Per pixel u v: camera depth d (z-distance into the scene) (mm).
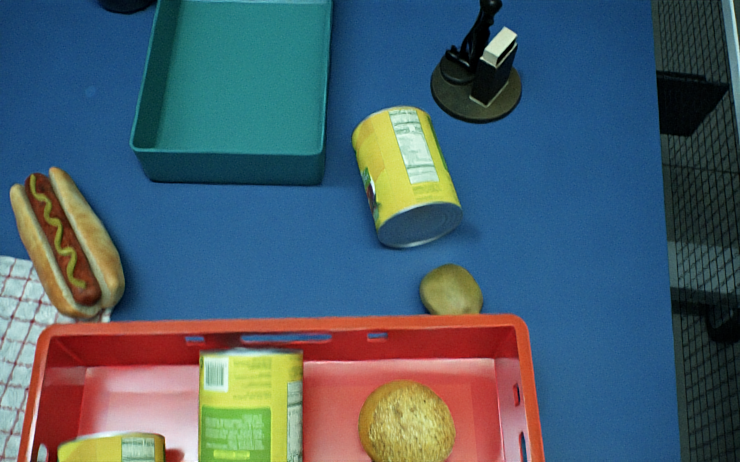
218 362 518
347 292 653
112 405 599
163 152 648
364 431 572
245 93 744
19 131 724
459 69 747
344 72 764
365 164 650
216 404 515
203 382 527
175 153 649
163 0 735
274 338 633
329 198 696
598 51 782
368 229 682
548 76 766
